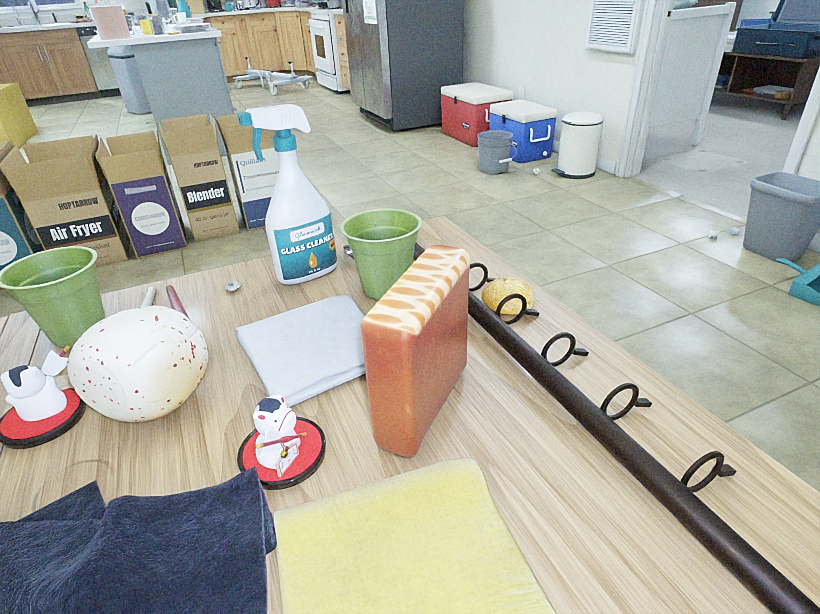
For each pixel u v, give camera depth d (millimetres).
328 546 424
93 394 517
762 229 2282
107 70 6833
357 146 4260
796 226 2146
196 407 589
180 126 2746
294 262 795
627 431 524
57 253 720
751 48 4290
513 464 497
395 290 469
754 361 1726
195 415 578
